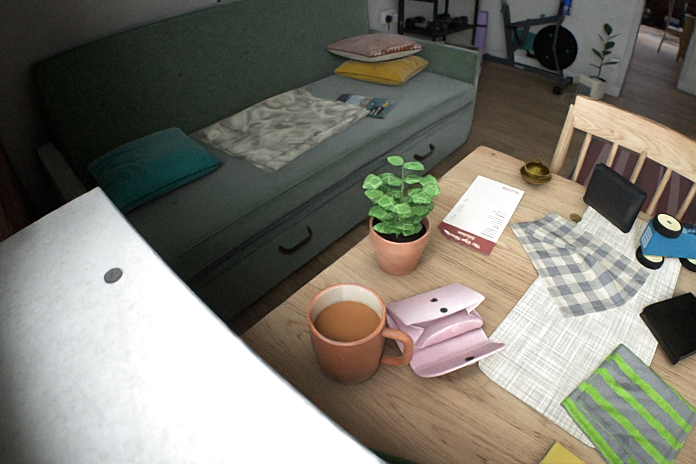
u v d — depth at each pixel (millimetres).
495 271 571
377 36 1976
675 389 396
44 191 1433
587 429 371
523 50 3663
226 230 1149
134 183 1150
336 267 583
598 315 495
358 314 439
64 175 1088
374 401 420
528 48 3394
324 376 445
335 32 2106
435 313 455
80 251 335
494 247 612
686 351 417
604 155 2331
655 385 396
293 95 1784
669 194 1995
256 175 1334
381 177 530
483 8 3695
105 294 295
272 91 1940
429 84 2020
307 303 531
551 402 404
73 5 1210
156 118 1521
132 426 210
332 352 387
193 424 215
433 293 505
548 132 2573
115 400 223
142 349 256
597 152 2359
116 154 1257
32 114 1269
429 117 1806
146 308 285
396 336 395
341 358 391
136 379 237
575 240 615
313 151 1455
